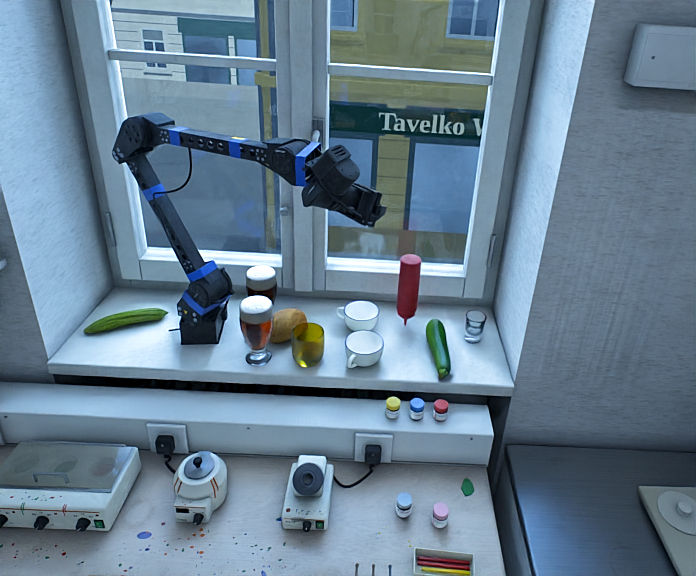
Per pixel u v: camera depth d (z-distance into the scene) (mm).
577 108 989
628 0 909
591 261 1130
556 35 1108
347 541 1056
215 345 1323
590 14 925
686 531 1104
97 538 1029
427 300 1554
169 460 1193
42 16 1148
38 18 1136
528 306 1195
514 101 1303
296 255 1445
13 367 1252
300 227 1408
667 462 1310
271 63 1251
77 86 1286
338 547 1044
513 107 1309
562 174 1045
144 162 1226
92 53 1229
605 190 1060
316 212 1405
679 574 1040
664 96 980
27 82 1113
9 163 1074
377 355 1260
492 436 1193
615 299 1172
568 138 1014
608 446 1367
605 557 1082
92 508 1009
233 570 992
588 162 1035
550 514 1161
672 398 1297
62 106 1238
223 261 1483
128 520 1066
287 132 1311
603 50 944
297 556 1023
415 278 1355
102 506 1013
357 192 1041
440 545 1061
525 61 1262
